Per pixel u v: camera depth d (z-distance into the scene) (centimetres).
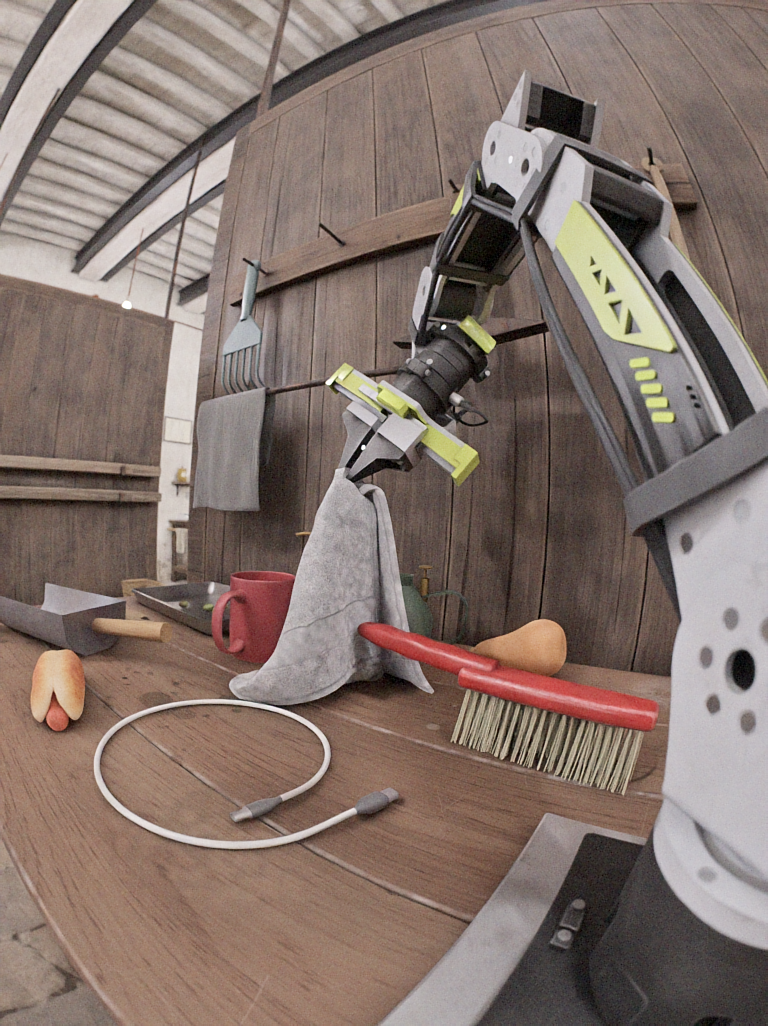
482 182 23.4
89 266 398.1
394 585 41.6
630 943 6.6
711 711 8.0
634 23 25.5
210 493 82.3
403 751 30.6
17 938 55.1
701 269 35.3
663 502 10.5
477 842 19.5
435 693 42.0
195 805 22.5
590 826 17.8
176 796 23.1
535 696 27.6
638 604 45.0
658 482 10.7
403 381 41.0
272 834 20.6
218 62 172.2
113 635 46.0
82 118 203.3
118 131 229.1
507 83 46.8
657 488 10.8
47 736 27.0
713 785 7.1
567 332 49.4
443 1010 8.4
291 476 81.2
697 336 13.6
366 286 69.8
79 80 145.2
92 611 46.7
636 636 44.9
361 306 70.6
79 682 31.6
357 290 71.0
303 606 38.0
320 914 14.7
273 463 84.1
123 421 233.6
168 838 19.1
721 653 8.1
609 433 12.9
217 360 95.6
